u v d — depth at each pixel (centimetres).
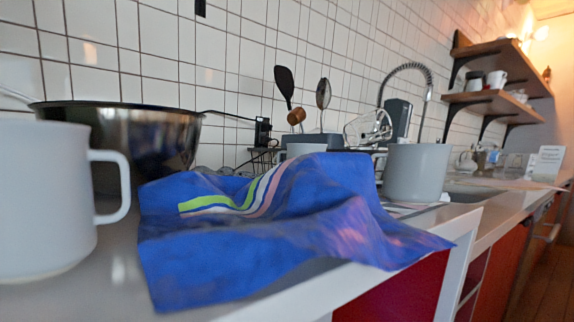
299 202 26.7
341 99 125.5
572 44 300.0
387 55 140.9
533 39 321.2
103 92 67.3
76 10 60.7
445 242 27.0
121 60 68.1
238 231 18.5
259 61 93.4
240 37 87.2
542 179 175.0
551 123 318.4
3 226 14.9
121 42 67.3
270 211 31.0
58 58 60.6
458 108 204.4
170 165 43.4
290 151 60.0
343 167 32.5
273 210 30.5
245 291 15.6
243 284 15.9
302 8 99.9
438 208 42.3
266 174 34.6
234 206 35.1
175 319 13.6
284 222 20.1
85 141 18.1
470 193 135.2
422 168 41.4
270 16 92.2
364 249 18.9
